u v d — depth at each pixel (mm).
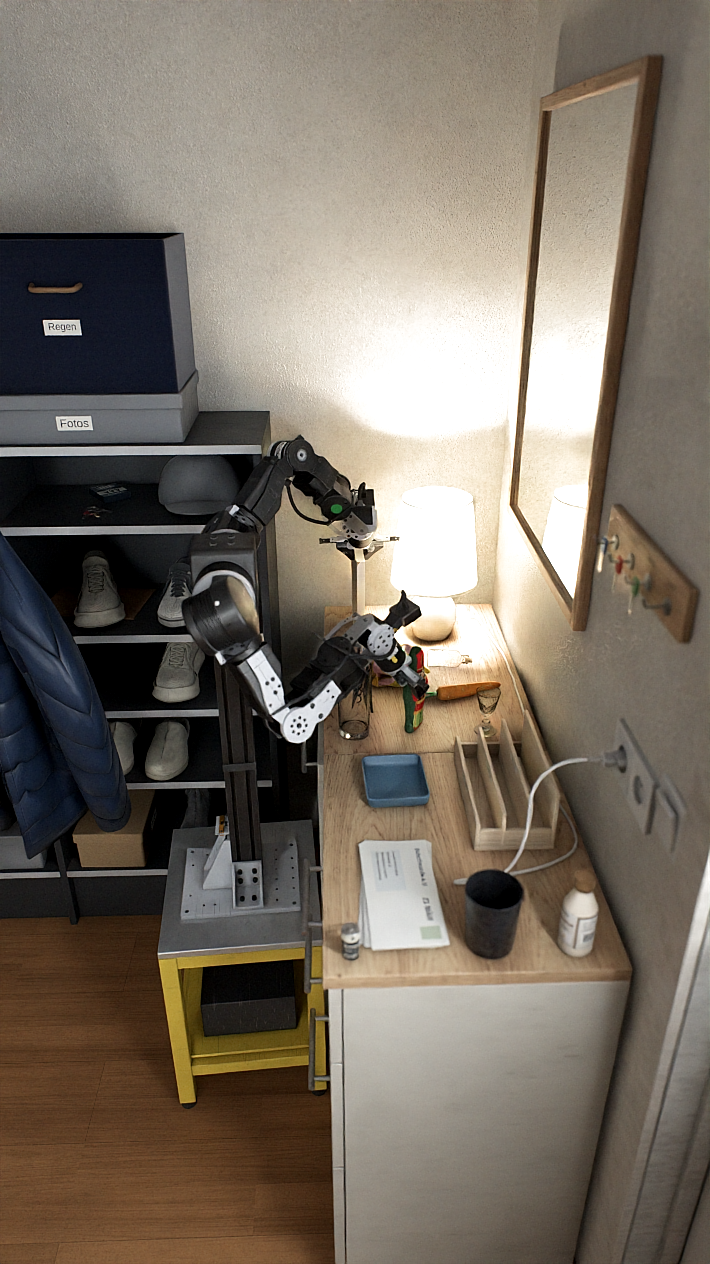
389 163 1805
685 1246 1258
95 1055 1993
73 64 1709
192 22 1683
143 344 1681
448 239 1876
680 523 1040
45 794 1960
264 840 1943
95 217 1834
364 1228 1460
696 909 973
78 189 1809
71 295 1637
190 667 2108
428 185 1826
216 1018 1840
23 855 2244
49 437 1753
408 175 1817
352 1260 1504
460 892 1321
